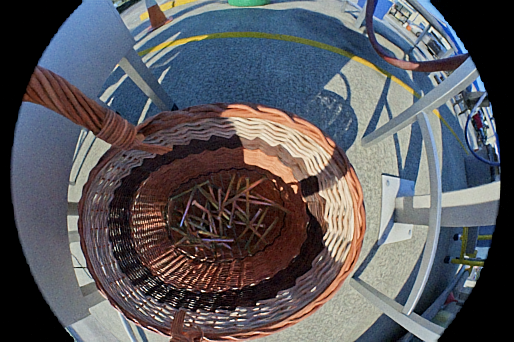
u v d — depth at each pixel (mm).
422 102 152
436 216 123
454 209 116
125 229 213
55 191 72
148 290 161
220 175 394
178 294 186
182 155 243
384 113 463
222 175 397
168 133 157
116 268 149
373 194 400
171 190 367
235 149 264
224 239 324
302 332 308
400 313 102
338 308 325
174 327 81
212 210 368
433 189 142
